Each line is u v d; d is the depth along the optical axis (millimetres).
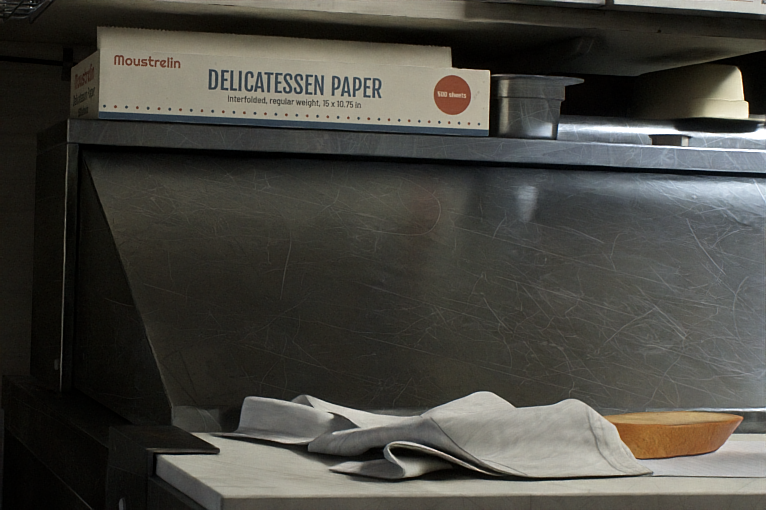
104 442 1046
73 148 1393
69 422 1166
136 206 1301
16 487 1451
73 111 1531
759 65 4422
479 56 1768
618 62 1786
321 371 1083
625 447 884
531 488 804
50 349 1450
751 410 1108
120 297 1198
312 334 1131
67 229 1392
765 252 1375
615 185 1480
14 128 1764
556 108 1524
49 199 1484
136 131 1406
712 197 1482
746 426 1107
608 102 4775
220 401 1029
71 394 1383
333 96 1444
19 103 1766
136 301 1145
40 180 1548
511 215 1382
